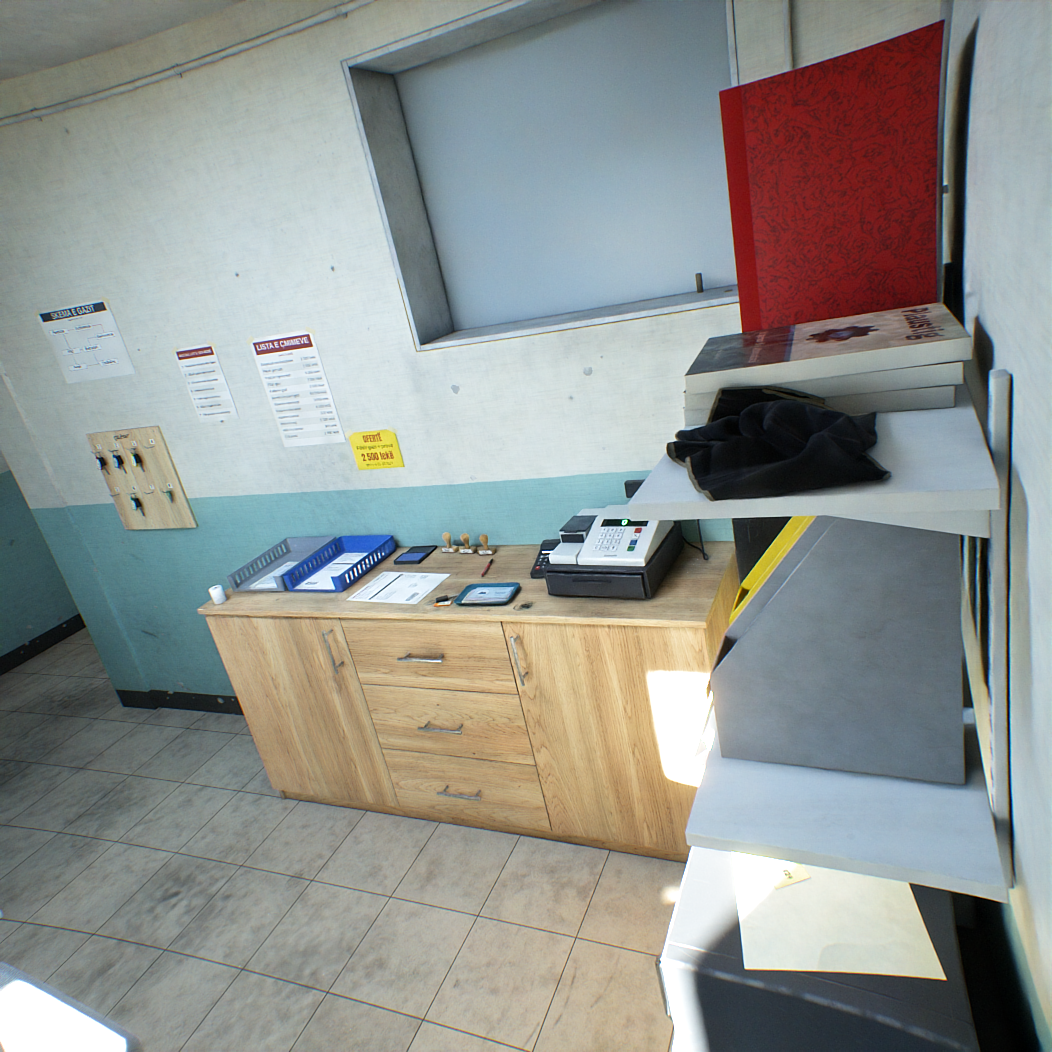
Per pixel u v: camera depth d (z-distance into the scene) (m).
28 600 5.009
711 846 0.813
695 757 1.341
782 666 0.835
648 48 2.215
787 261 1.088
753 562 1.092
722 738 0.904
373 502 2.941
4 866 3.139
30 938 2.755
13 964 2.676
